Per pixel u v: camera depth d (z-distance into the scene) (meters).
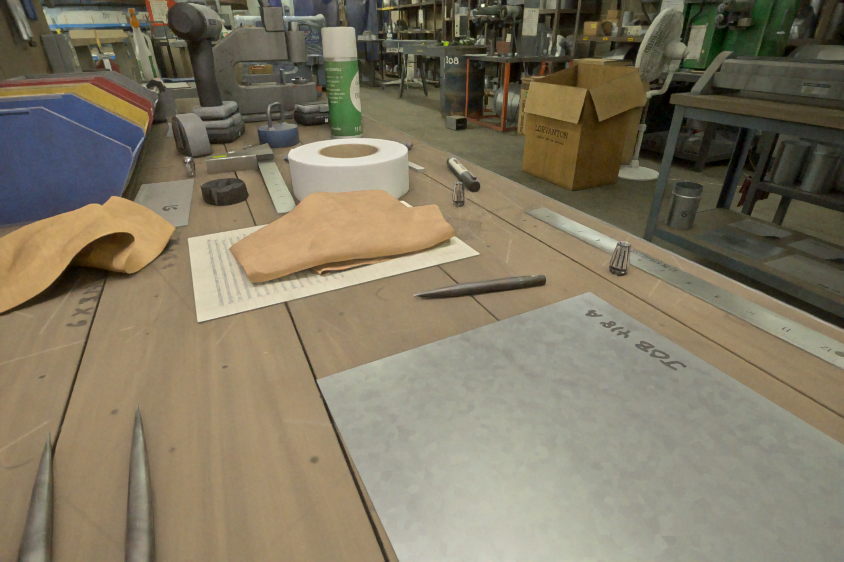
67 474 0.222
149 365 0.296
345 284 0.386
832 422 0.246
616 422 0.248
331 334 0.324
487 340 0.315
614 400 0.263
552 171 3.540
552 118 3.413
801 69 1.653
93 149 0.514
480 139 5.043
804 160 2.326
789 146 2.316
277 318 0.343
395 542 0.191
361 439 0.240
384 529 0.197
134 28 1.807
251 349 0.310
